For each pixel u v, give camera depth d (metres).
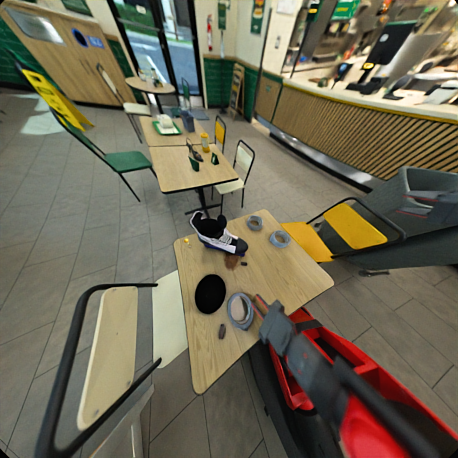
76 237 1.464
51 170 2.034
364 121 2.065
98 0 2.981
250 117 4.049
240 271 0.618
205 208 1.757
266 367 0.865
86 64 3.014
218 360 0.457
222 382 0.934
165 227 1.597
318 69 4.069
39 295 1.175
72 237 1.463
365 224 0.846
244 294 0.524
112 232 1.517
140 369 0.952
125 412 0.876
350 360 0.468
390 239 1.025
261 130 3.870
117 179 2.062
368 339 1.139
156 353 0.663
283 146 3.316
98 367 0.447
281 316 0.367
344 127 2.246
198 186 1.011
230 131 3.693
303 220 1.837
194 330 0.491
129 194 1.896
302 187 2.324
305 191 2.256
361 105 2.051
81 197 1.791
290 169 2.684
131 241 1.461
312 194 2.212
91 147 1.352
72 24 2.746
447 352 1.167
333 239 1.268
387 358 1.096
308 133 2.698
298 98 2.728
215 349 0.469
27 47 2.776
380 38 2.068
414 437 0.236
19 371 0.966
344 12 3.675
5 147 2.216
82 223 1.566
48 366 0.971
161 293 0.793
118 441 0.639
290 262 0.669
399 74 2.935
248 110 4.057
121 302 0.572
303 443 0.718
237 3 3.576
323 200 2.128
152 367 0.598
